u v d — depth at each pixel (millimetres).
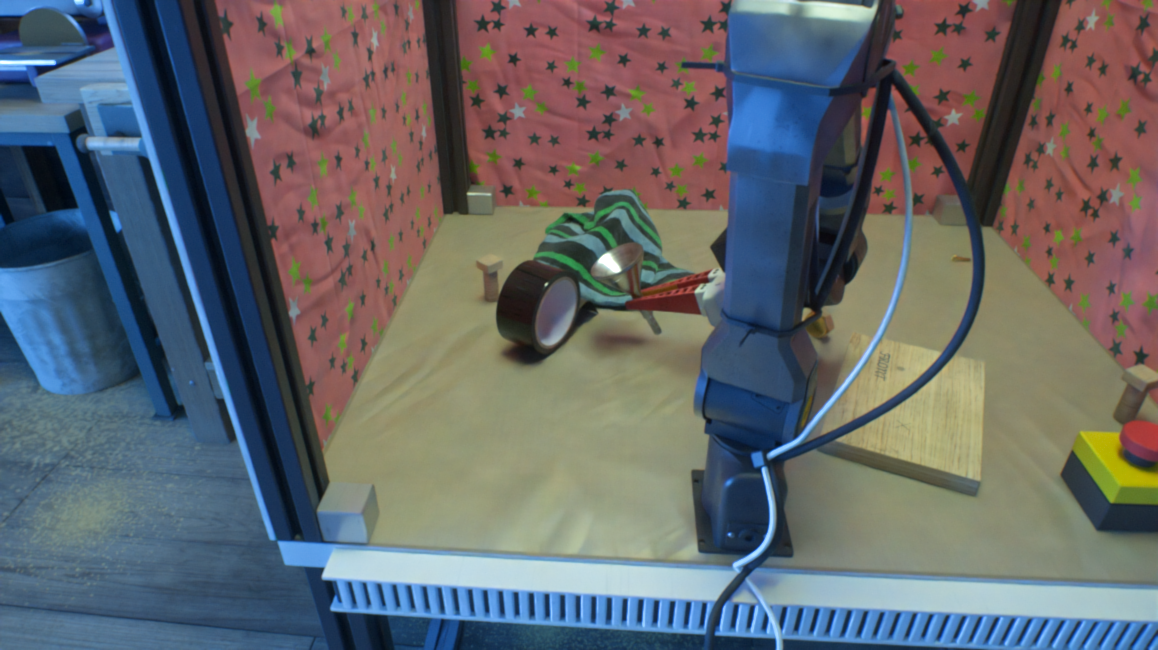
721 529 604
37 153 2196
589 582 598
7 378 2072
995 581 591
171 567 1513
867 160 488
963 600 577
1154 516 616
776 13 422
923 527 636
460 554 623
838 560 609
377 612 624
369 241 848
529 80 1113
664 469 702
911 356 817
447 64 1071
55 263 1801
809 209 461
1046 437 730
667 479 690
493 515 656
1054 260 967
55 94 1336
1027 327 898
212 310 512
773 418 563
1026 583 590
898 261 1044
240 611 1423
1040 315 920
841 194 633
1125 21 835
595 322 920
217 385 1734
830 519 646
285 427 564
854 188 505
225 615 1416
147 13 415
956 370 794
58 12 1558
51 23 1572
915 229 1130
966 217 481
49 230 2066
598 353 864
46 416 1928
